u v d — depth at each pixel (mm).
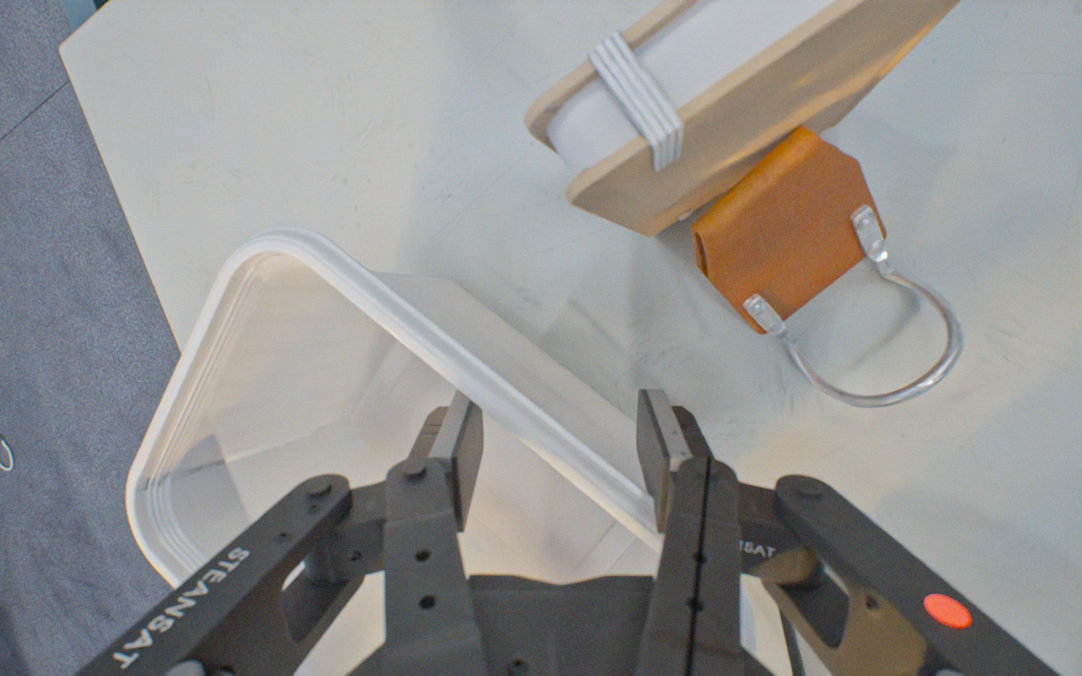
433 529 86
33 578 1611
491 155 231
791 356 201
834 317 198
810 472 208
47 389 1468
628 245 218
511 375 176
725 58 74
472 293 242
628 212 124
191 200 286
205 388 173
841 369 199
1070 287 175
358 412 271
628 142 77
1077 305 175
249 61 263
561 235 226
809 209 152
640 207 126
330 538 101
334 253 145
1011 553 190
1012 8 170
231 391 183
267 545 90
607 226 219
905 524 200
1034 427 183
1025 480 186
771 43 72
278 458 230
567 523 241
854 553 86
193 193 285
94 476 1456
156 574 1431
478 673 60
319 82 252
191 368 165
